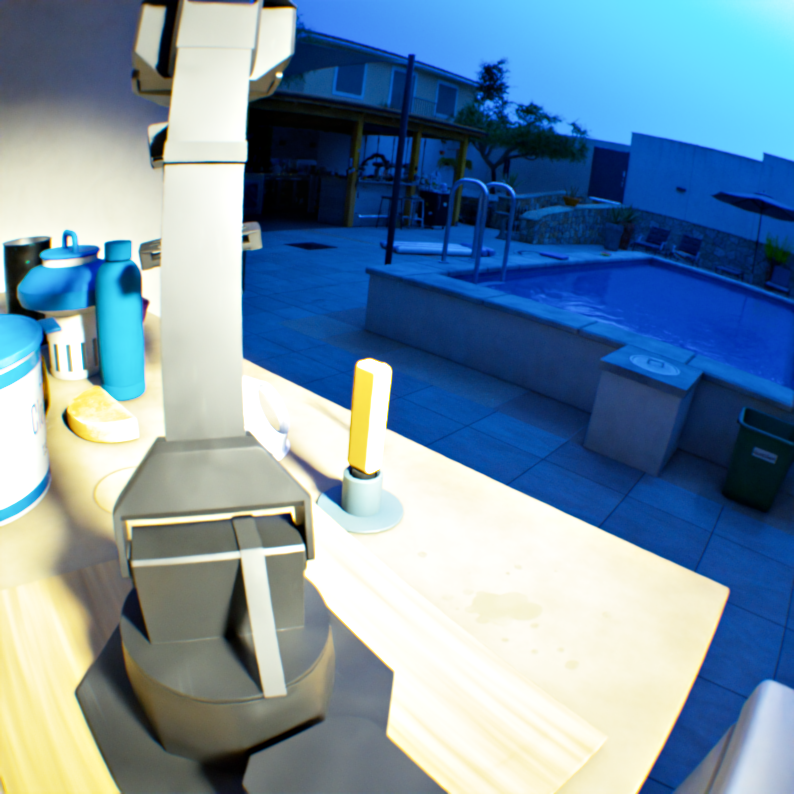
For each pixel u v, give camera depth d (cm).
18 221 122.2
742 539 213.8
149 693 25.1
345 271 633.6
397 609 43.3
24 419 45.7
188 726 25.1
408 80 514.6
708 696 134.4
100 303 67.9
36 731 25.8
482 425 295.8
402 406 306.9
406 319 403.1
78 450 60.6
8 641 31.7
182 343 25.5
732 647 153.3
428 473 66.5
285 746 25.0
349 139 1381.7
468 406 316.8
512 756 30.8
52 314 72.3
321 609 31.4
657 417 254.5
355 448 54.8
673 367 271.3
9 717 25.9
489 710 34.4
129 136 138.8
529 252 1010.4
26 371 45.0
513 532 57.1
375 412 52.3
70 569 42.5
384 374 51.2
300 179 1214.0
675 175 1480.0
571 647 42.3
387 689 34.6
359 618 41.9
